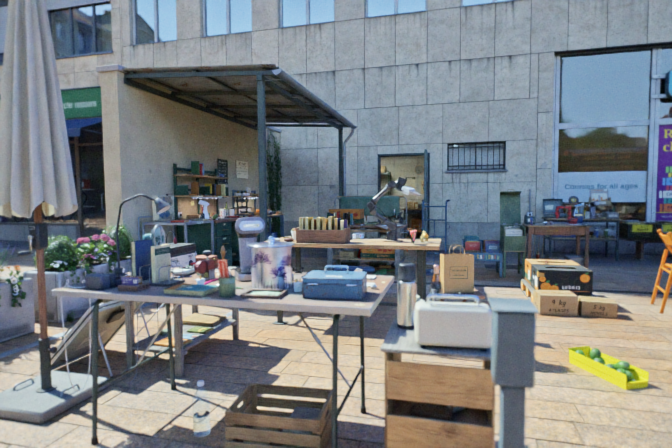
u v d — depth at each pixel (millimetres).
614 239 7742
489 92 9041
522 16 8794
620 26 8360
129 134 5490
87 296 1935
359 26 9660
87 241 4419
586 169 12106
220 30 10719
